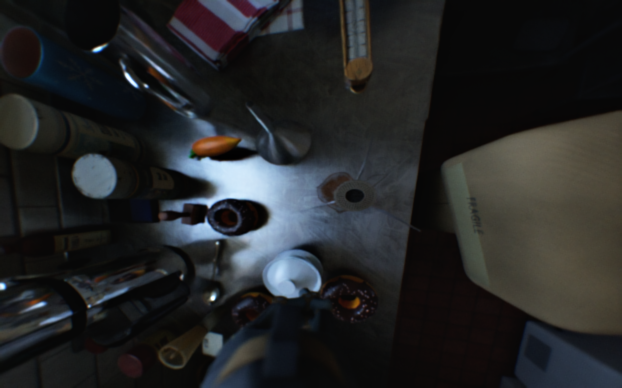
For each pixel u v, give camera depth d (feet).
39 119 0.714
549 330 2.960
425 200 1.177
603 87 2.334
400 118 0.819
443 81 3.191
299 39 0.869
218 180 1.044
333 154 0.896
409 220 0.859
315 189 0.934
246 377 0.204
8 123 0.742
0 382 0.935
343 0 0.794
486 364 3.566
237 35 0.855
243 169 1.004
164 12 0.996
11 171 0.915
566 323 0.491
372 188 0.639
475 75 3.090
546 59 2.242
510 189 0.522
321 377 0.214
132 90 1.015
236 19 0.884
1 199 0.891
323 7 0.832
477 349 3.569
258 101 0.944
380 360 0.966
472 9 1.685
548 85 2.910
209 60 0.916
